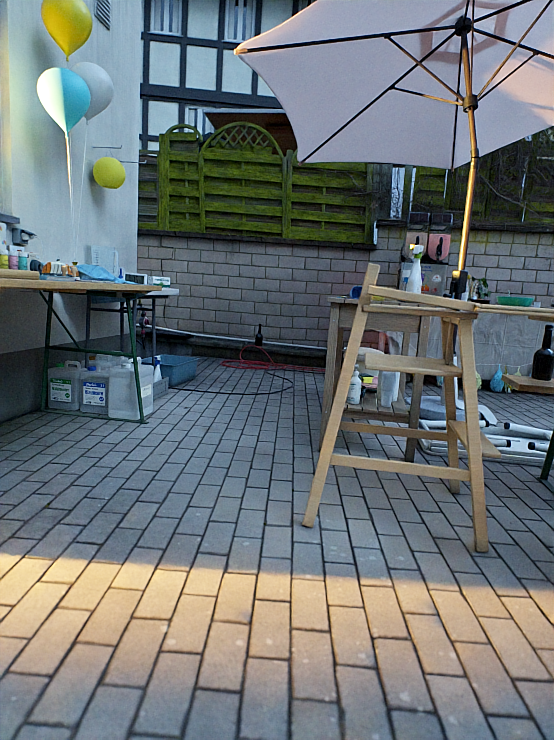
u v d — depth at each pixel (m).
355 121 3.808
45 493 1.737
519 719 0.919
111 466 2.027
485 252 4.931
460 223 4.881
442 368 1.585
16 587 1.208
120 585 1.243
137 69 3.604
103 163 3.038
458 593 1.303
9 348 2.554
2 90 2.397
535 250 4.846
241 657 1.028
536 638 1.148
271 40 2.734
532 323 4.210
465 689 0.982
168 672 0.976
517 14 2.961
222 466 2.110
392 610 1.214
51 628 1.075
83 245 3.130
